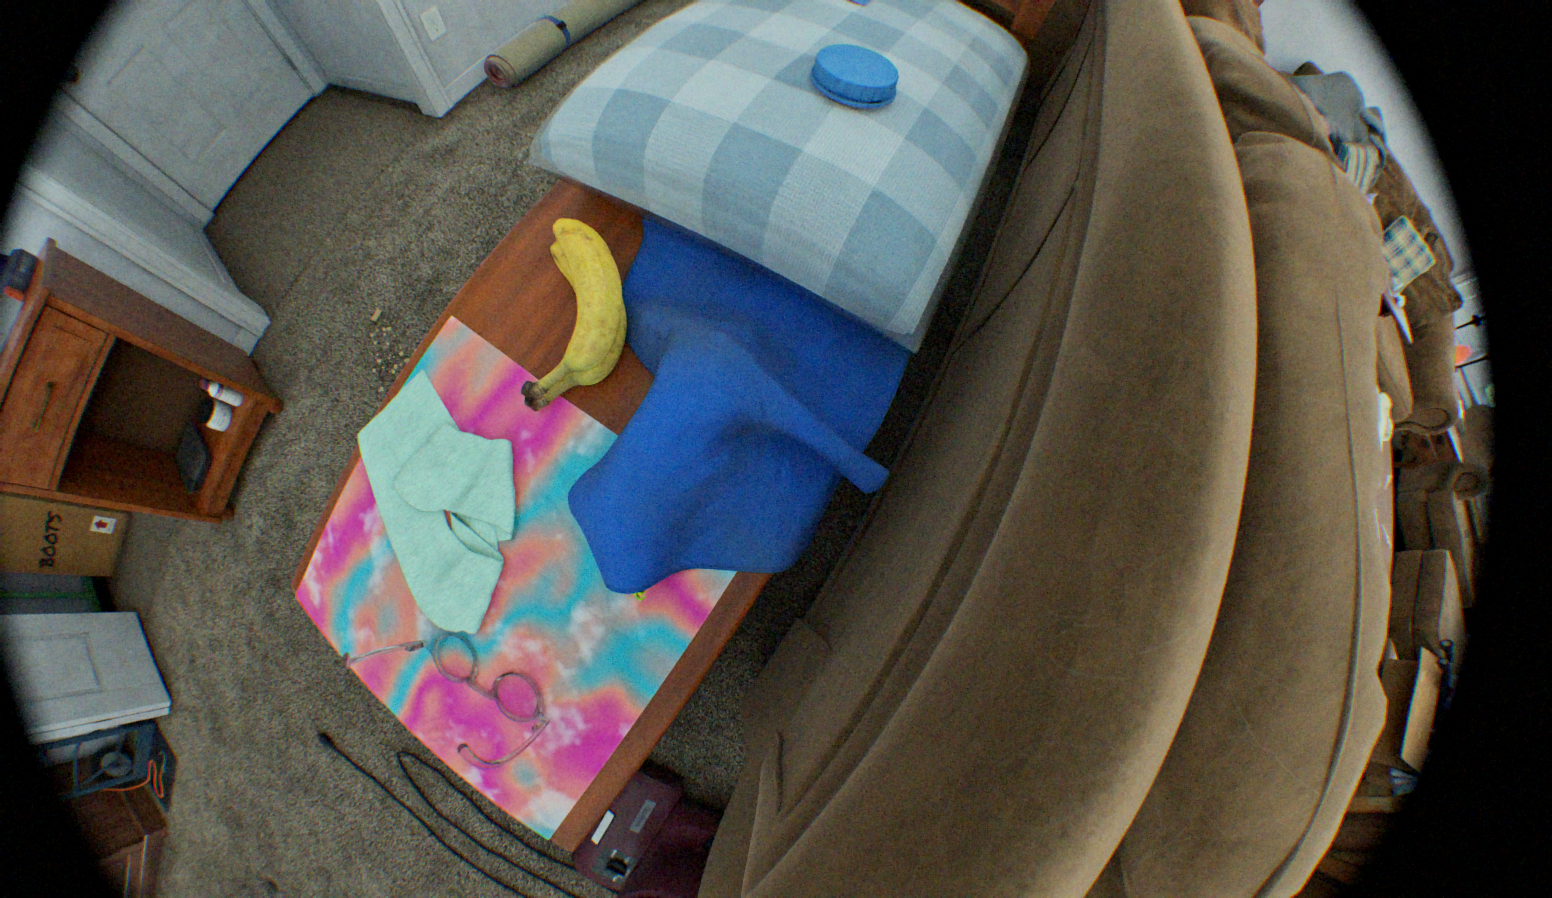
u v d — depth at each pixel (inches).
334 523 14.66
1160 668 3.15
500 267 17.26
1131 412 4.96
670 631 14.39
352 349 38.27
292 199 43.90
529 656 14.01
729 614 14.59
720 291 17.02
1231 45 8.39
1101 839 2.68
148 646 28.03
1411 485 30.98
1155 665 3.20
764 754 18.35
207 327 30.42
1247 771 3.08
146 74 19.79
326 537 14.51
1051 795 3.15
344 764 28.69
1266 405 5.05
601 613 14.41
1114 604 3.91
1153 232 5.63
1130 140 7.30
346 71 45.83
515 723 13.41
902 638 11.08
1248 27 12.29
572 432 15.74
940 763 4.60
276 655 30.65
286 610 31.98
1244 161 6.74
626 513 12.45
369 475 15.09
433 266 40.41
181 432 29.76
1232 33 9.34
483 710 13.44
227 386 29.16
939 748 4.81
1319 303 4.51
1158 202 5.69
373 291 39.85
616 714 13.68
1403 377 24.21
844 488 36.30
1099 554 4.45
